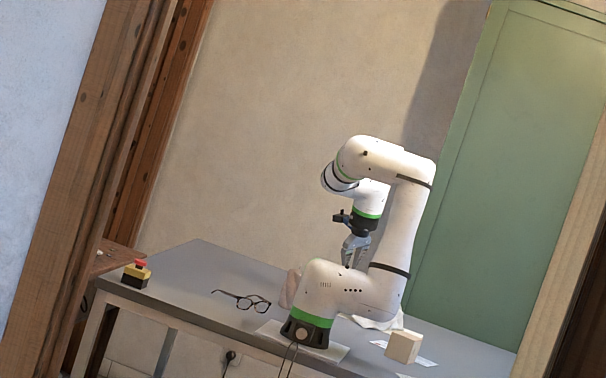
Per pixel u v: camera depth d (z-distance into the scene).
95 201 2.684
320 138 6.571
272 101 6.601
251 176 6.637
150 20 2.634
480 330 5.889
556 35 5.772
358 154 4.689
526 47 5.796
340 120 6.550
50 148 2.682
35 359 2.697
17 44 2.683
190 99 6.670
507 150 5.832
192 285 5.011
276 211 6.625
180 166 6.695
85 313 5.021
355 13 6.512
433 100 6.469
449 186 5.882
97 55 2.637
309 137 6.579
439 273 5.908
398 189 4.733
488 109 5.837
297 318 4.651
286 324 4.683
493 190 5.850
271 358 4.595
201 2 6.463
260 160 6.626
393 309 4.668
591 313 2.506
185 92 6.672
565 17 5.754
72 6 2.660
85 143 2.650
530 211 5.828
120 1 2.624
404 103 6.493
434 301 5.917
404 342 4.905
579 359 2.512
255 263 5.813
